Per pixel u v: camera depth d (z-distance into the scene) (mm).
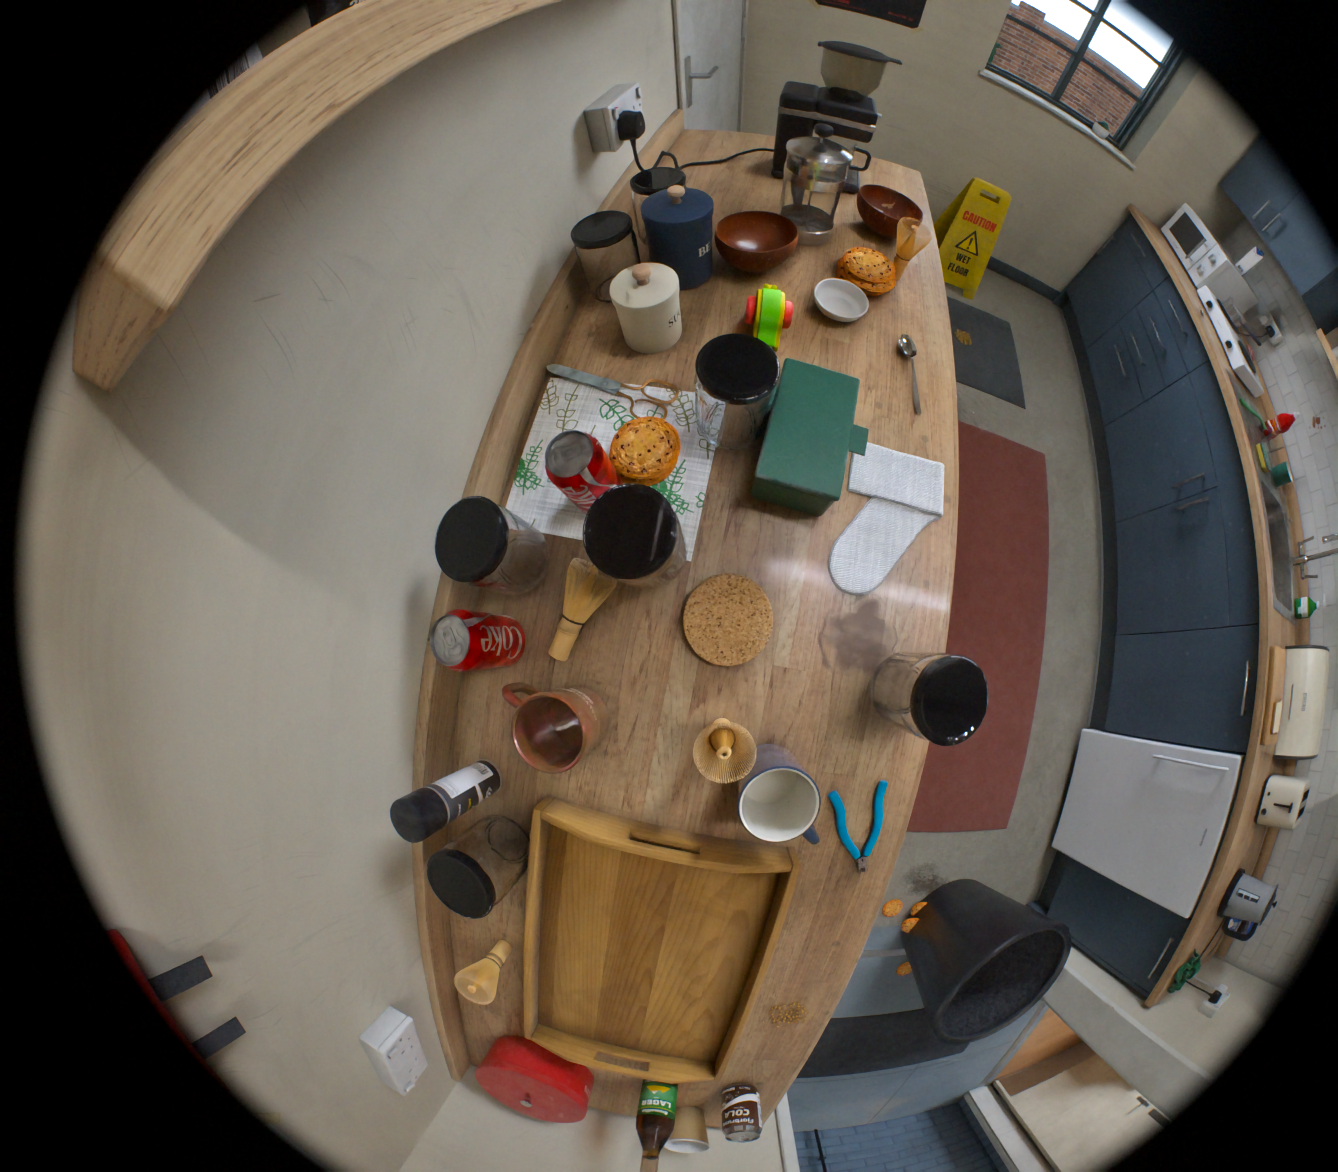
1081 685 1319
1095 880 877
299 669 220
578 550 477
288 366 160
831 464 416
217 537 134
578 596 422
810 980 395
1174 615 896
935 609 467
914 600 469
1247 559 567
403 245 214
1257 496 502
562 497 485
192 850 76
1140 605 1082
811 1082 1025
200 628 123
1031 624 1352
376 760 318
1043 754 1282
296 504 203
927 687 329
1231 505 637
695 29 412
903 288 541
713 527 481
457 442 394
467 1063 328
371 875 282
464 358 360
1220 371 579
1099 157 623
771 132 1223
